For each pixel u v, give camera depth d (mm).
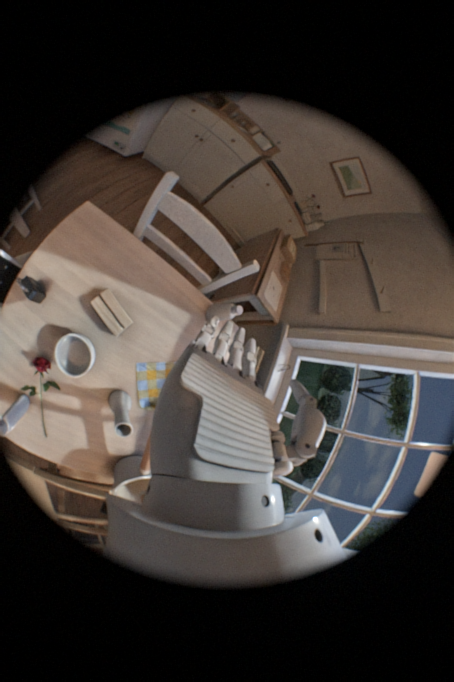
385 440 254
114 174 408
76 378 196
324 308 657
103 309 218
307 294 809
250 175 670
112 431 247
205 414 51
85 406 206
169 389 59
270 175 616
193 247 1144
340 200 674
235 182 777
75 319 193
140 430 303
